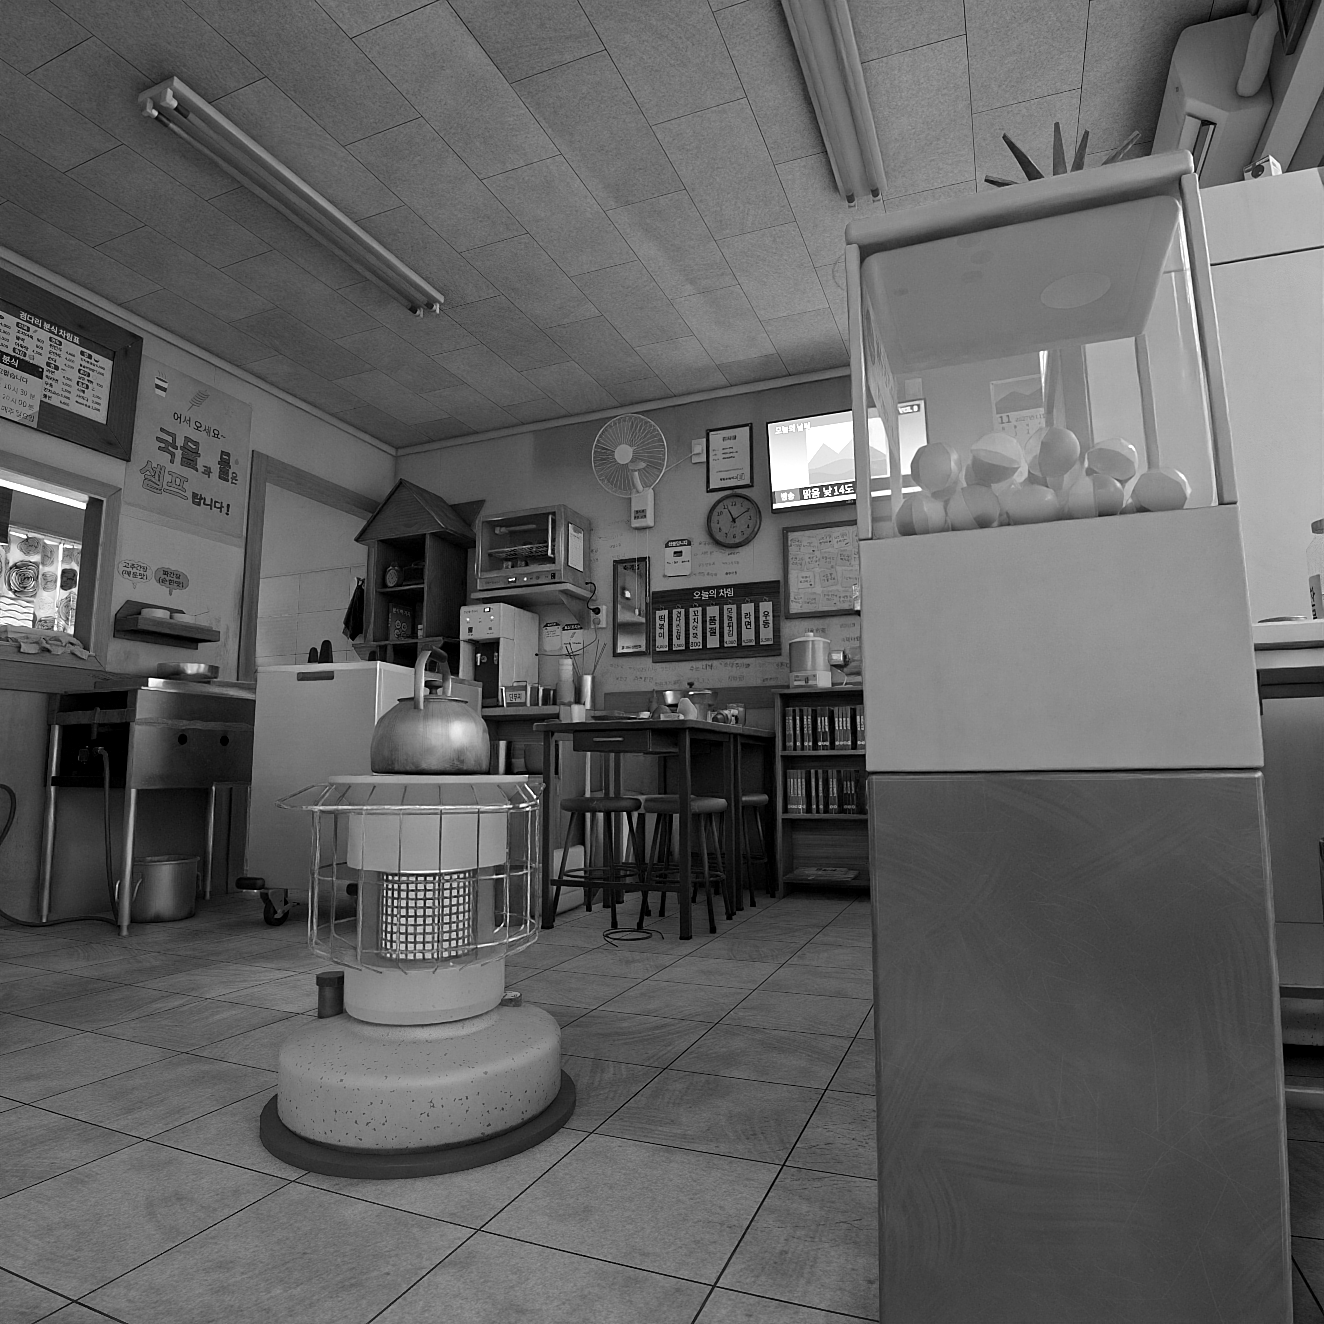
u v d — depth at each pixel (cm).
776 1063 154.8
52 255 295.8
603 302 337.6
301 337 361.0
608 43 212.9
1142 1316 62.8
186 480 359.4
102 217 276.1
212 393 373.7
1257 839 64.1
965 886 71.9
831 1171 111.9
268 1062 154.1
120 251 295.5
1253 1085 62.2
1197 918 65.0
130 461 333.1
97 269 305.8
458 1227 97.9
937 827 73.4
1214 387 69.0
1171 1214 63.1
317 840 128.4
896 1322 69.5
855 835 364.8
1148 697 68.3
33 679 294.4
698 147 251.2
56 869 298.9
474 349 374.8
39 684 296.3
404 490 439.3
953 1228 68.8
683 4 201.4
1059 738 70.5
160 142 242.9
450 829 129.2
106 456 325.5
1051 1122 67.1
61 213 272.9
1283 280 159.7
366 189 267.6
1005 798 71.6
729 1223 98.9
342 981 141.4
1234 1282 60.9
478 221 285.3
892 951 73.5
